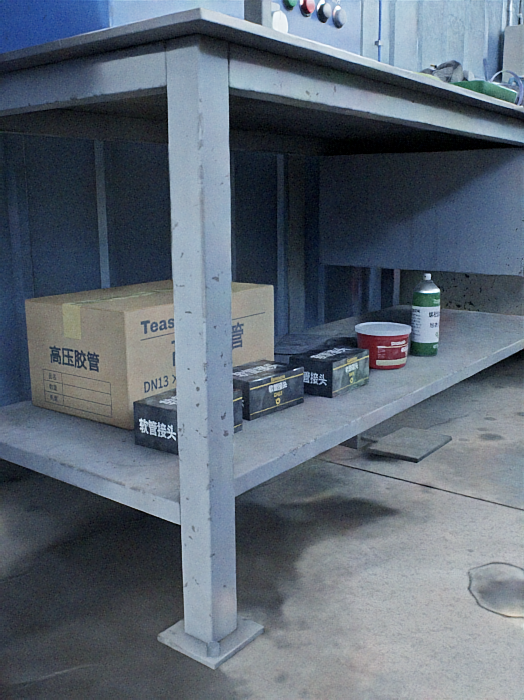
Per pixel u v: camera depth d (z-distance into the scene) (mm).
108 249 1604
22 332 1459
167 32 750
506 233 1766
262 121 1616
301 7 1144
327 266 2341
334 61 915
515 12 3463
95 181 1571
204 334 818
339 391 1378
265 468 1032
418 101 1169
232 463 887
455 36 2949
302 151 2000
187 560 900
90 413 1226
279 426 1195
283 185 2098
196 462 860
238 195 1941
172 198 813
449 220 1851
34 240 1465
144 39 782
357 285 2518
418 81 1077
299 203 2164
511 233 1759
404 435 1253
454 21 2925
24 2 946
